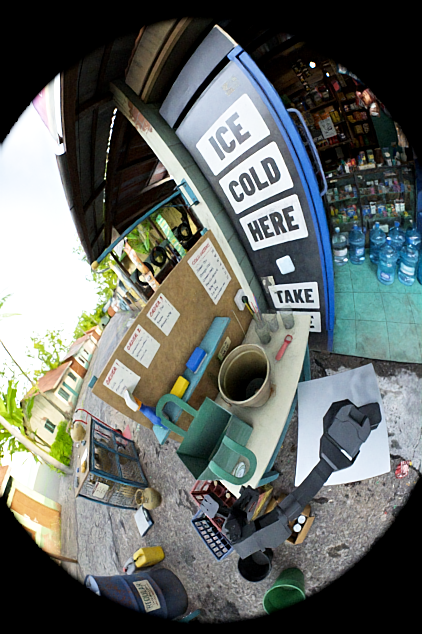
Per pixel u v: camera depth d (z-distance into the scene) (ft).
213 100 1.151
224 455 1.507
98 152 2.430
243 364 2.326
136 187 6.777
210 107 1.268
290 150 1.285
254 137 1.421
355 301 3.706
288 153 1.338
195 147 1.989
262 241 2.837
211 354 2.095
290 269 2.849
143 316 1.782
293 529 1.328
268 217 2.370
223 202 2.687
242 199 2.410
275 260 2.957
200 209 2.850
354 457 0.446
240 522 0.586
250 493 0.781
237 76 0.708
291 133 1.085
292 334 2.427
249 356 2.233
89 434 4.262
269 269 3.235
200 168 2.319
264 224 2.529
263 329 2.985
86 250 5.955
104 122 1.660
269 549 1.269
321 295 2.679
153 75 0.858
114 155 2.906
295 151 1.269
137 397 1.728
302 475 1.258
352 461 0.437
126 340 1.642
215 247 2.550
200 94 1.182
